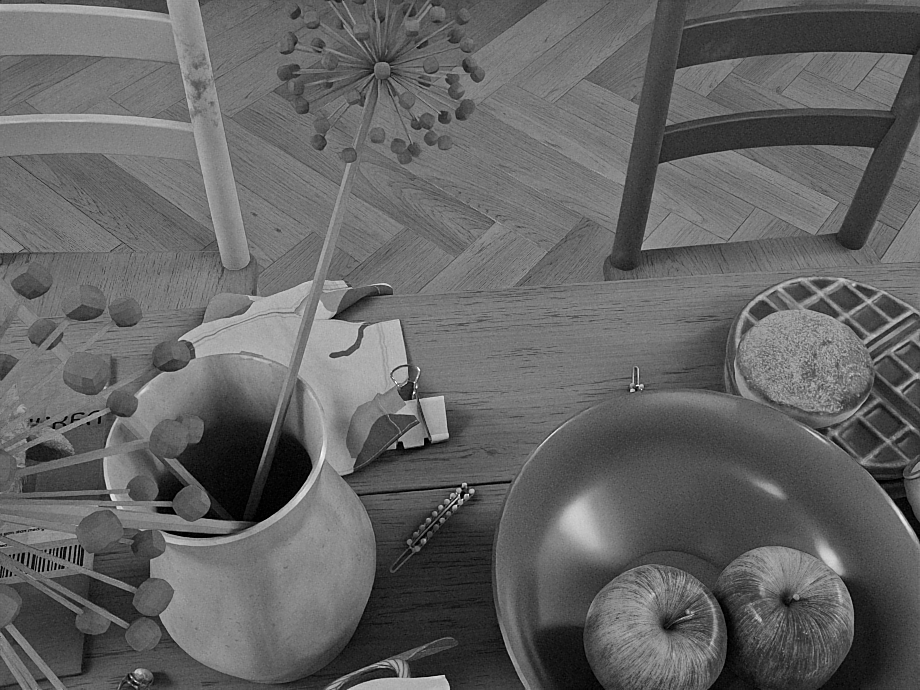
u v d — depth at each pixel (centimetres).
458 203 181.1
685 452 54.9
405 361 63.1
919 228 181.2
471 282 167.4
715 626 42.7
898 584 47.3
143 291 104.7
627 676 42.0
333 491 41.0
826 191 187.4
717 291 68.9
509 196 182.9
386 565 53.8
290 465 49.8
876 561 48.9
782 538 52.9
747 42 92.4
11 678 48.4
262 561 37.1
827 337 54.3
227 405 40.3
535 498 50.6
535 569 50.3
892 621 47.0
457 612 52.1
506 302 67.5
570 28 223.1
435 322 66.0
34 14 86.2
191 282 105.9
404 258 170.8
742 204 183.9
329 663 50.0
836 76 214.0
